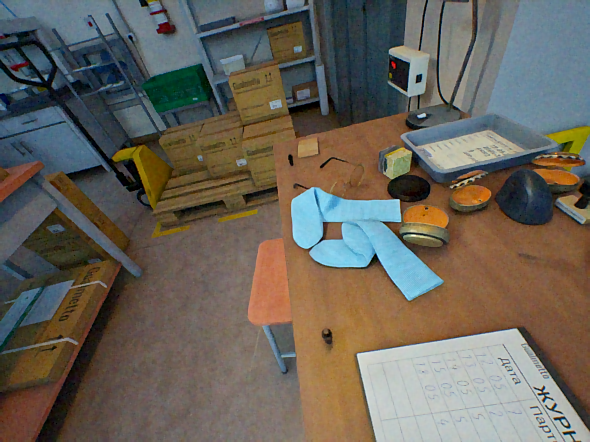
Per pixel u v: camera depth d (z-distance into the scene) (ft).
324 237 1.620
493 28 2.152
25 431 2.916
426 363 0.991
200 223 6.048
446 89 2.955
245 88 5.539
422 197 1.676
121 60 9.032
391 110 5.183
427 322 1.128
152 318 4.353
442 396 0.907
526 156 1.685
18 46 4.546
